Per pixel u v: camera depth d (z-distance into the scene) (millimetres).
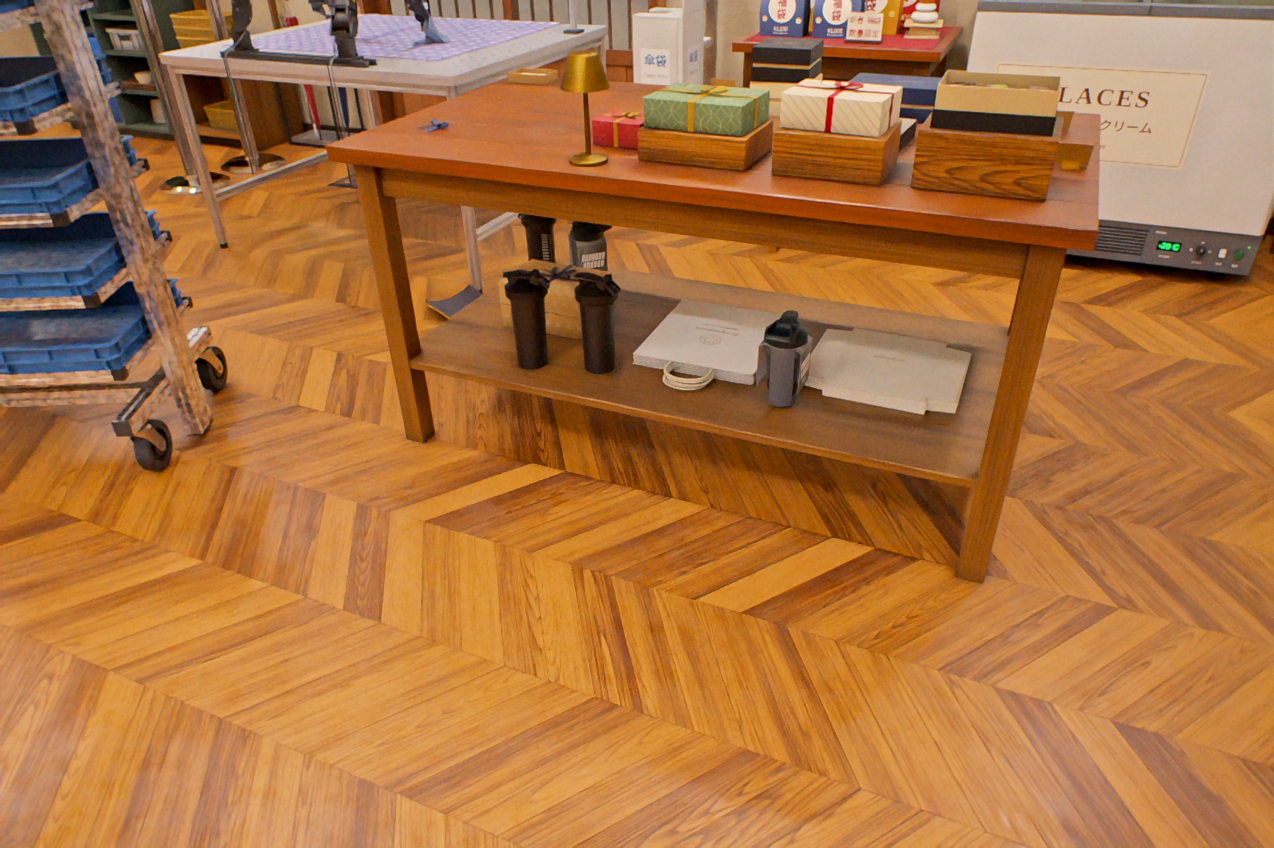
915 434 1827
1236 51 2646
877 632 1685
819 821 1355
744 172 1643
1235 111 2720
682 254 3360
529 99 2216
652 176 1635
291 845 1341
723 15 3819
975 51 2929
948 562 1848
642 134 1695
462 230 3643
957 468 1721
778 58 1942
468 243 2978
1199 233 2928
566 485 2112
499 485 2118
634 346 2194
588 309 1988
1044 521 1955
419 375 2205
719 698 1560
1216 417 2300
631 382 2040
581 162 1697
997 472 1653
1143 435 2237
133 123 5101
